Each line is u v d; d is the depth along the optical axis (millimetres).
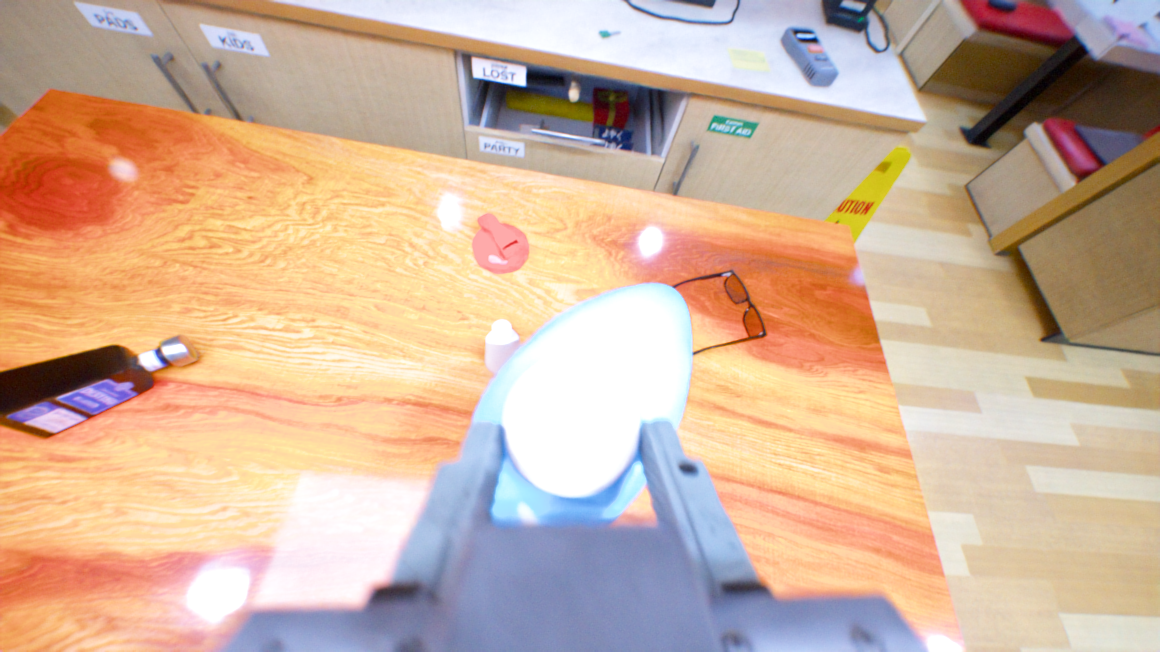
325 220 729
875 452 692
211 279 652
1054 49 2396
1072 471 1606
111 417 549
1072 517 1521
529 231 785
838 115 908
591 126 1321
